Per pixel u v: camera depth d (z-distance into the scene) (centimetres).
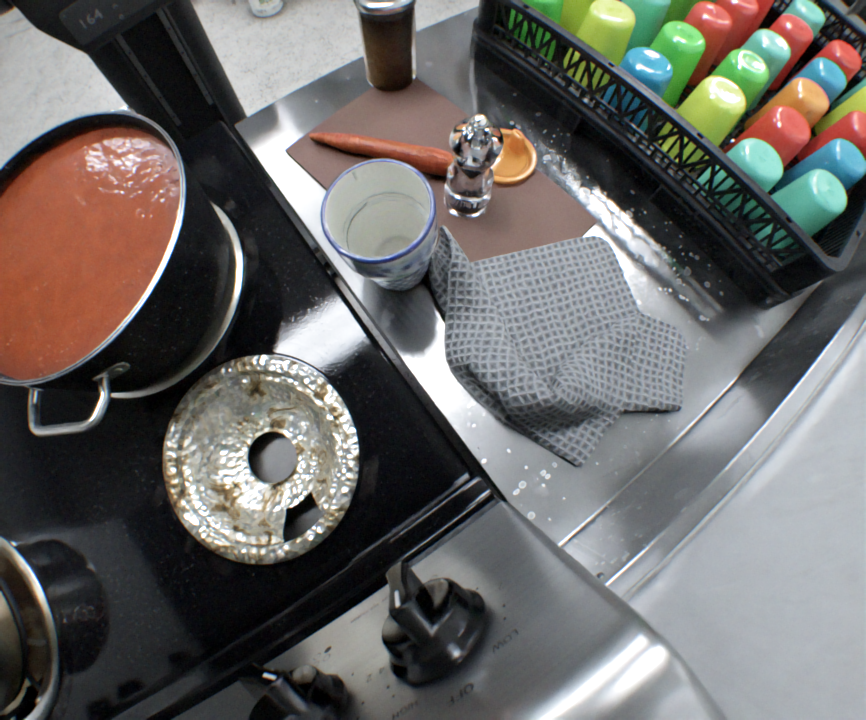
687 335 39.9
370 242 39.2
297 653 23.2
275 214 43.9
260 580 34.9
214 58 77.0
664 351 38.9
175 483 36.5
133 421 38.3
